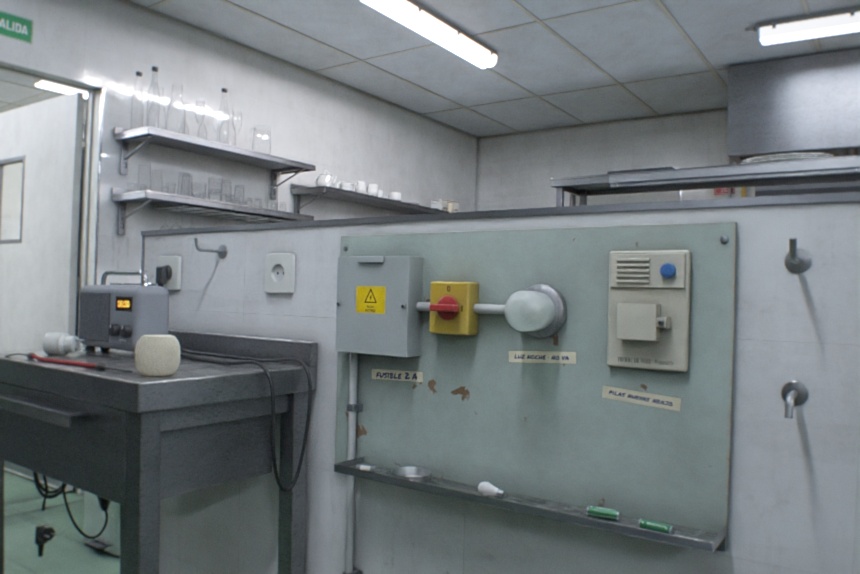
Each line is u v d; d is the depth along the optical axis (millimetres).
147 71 3576
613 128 5621
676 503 991
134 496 1101
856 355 875
